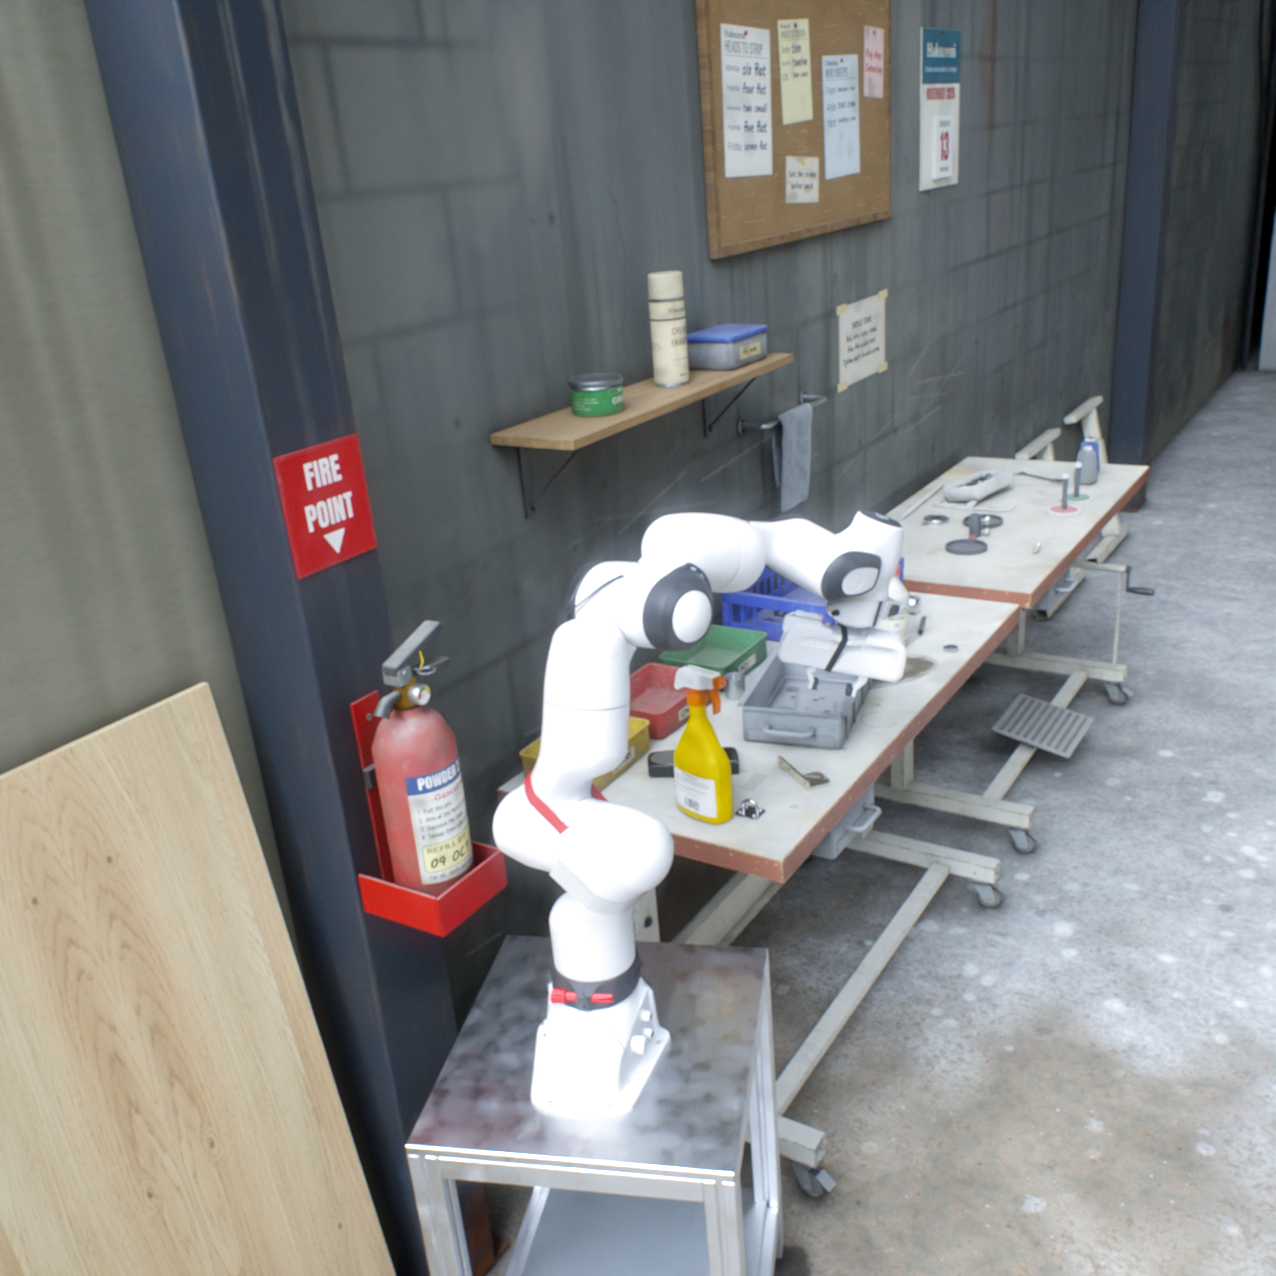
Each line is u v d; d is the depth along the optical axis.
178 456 1.572
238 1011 1.680
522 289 2.091
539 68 2.051
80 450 1.459
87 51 1.399
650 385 2.382
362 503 1.634
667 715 2.297
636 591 1.566
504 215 2.028
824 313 3.088
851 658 1.998
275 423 1.501
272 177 1.449
